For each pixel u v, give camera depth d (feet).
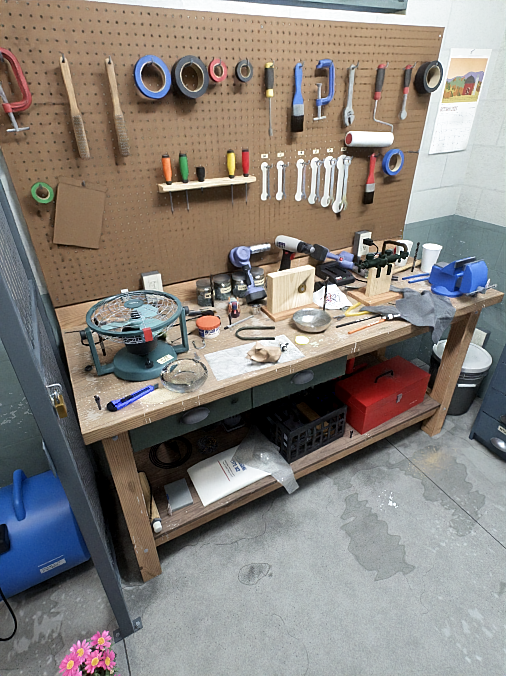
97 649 4.107
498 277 7.198
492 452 6.959
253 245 5.676
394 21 5.270
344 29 4.927
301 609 4.883
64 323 4.991
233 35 4.382
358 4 4.947
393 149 6.003
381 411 6.248
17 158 3.988
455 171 7.113
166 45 4.135
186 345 4.457
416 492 6.275
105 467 6.492
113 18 3.841
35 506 4.625
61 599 5.029
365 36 5.111
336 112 5.390
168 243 5.127
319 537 5.655
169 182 4.630
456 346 6.263
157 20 4.006
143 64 3.996
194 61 4.162
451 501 6.136
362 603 4.935
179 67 4.119
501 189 6.774
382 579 5.171
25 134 3.992
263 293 5.453
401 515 5.938
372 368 6.753
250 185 5.290
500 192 6.800
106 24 3.837
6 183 4.104
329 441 6.072
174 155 4.663
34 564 4.513
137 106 4.261
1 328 2.423
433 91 5.739
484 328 7.699
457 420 7.637
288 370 4.332
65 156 4.165
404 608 4.888
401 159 6.111
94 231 4.604
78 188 4.273
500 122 6.535
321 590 5.063
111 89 3.981
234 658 4.481
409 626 4.729
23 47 3.642
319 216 6.064
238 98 4.707
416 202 7.017
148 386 3.944
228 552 5.488
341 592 5.042
